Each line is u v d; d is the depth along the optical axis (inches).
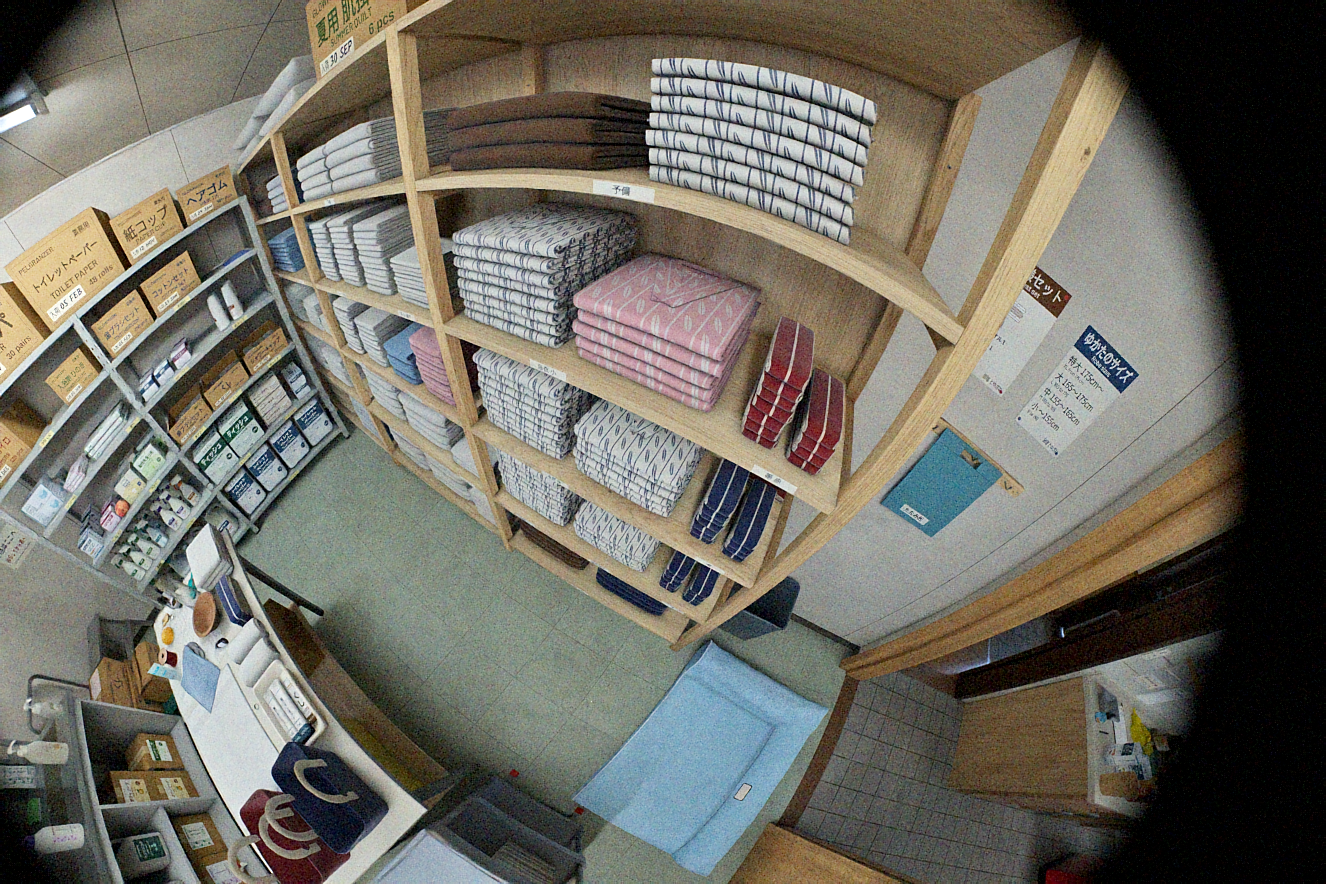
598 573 59.01
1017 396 13.87
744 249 25.80
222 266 40.13
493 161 18.23
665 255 28.86
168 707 30.76
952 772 25.92
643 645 58.99
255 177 39.24
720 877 27.40
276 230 52.42
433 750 45.31
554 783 42.92
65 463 20.97
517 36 14.68
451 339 33.07
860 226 17.45
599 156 16.07
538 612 63.10
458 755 45.26
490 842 24.66
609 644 59.32
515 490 51.45
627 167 18.53
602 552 48.86
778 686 46.44
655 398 24.74
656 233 29.65
